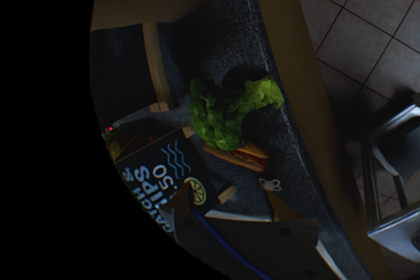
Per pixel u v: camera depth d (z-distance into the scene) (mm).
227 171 479
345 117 1364
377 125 1250
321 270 74
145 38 416
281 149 463
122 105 311
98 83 230
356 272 535
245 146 429
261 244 87
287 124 456
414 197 1434
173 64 449
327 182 651
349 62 1322
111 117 258
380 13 1283
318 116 816
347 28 1299
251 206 493
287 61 643
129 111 331
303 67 808
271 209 155
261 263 69
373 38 1301
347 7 1285
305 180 471
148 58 422
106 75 270
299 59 784
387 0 1272
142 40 411
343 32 1303
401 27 1288
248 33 434
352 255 515
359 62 1321
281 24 679
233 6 428
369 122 1363
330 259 511
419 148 1114
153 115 472
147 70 419
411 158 1122
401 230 535
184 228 70
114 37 310
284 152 463
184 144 391
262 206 490
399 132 1171
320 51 1320
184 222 76
